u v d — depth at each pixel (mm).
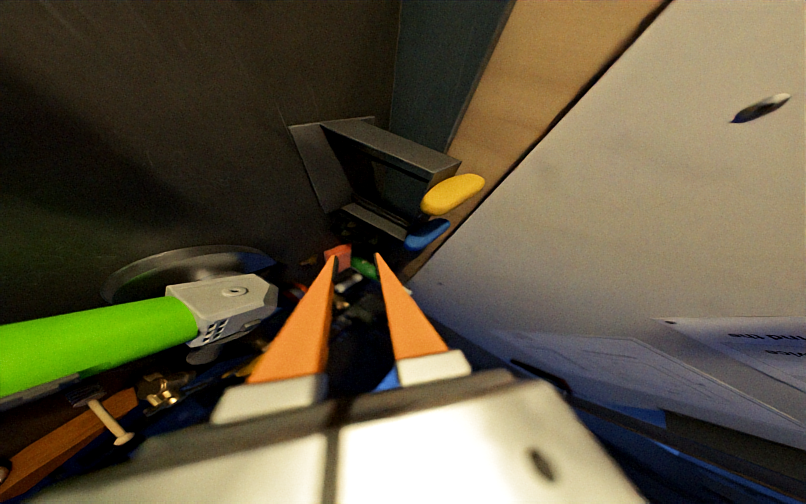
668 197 130
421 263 526
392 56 160
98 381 221
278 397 56
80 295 140
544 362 554
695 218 132
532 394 50
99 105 87
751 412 257
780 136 92
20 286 115
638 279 191
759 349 181
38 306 129
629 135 117
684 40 86
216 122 118
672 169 119
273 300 204
